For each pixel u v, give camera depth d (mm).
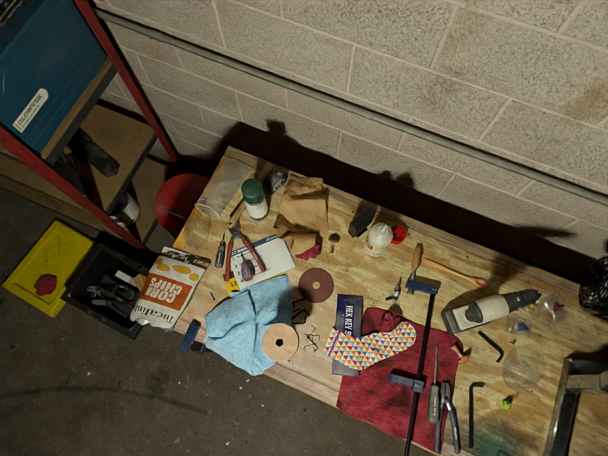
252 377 2158
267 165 1491
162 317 1270
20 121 1313
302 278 1398
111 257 2181
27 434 2073
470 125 1209
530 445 1247
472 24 927
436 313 1366
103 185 1924
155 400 2122
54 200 2338
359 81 1235
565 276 1788
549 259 1714
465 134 1252
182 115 1920
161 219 1988
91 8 1383
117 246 2374
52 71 1352
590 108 997
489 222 1647
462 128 1234
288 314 1348
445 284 1396
